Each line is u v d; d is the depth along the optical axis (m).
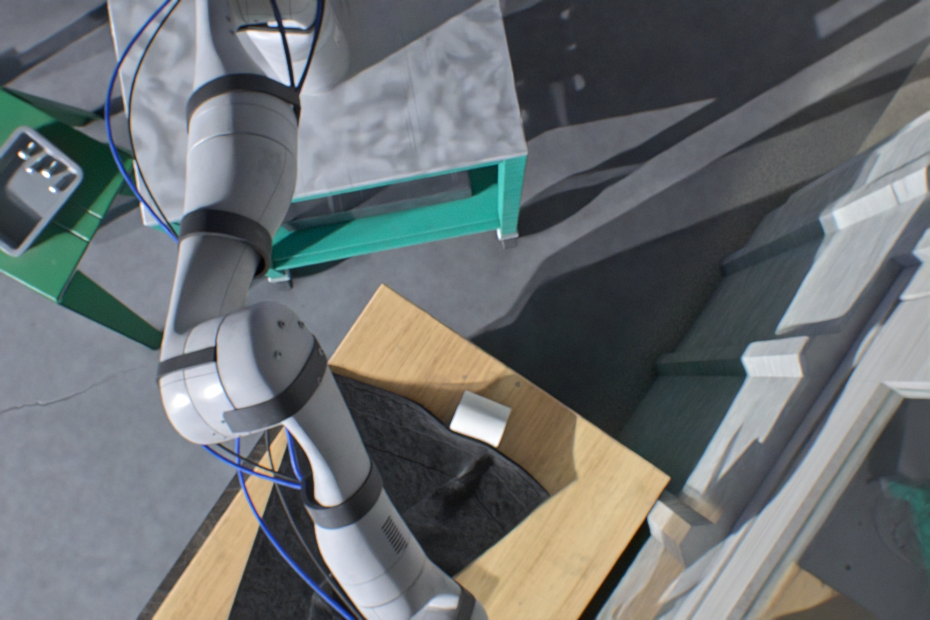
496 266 2.160
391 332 1.334
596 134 2.174
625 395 2.133
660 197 2.161
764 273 1.737
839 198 1.549
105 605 2.131
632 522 1.308
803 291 1.385
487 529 1.308
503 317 2.152
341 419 0.854
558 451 1.317
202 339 0.815
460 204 1.950
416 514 1.297
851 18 2.177
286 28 1.085
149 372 2.164
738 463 1.152
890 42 2.171
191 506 2.141
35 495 2.152
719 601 0.997
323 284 2.167
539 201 2.167
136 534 2.140
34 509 2.149
